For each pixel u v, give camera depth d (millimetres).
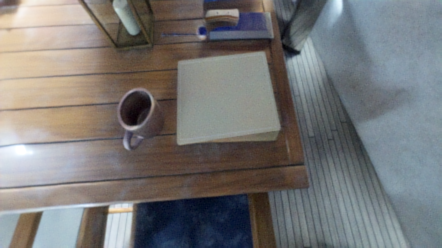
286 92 467
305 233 996
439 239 836
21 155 404
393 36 878
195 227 603
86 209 624
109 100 456
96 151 408
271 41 529
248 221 610
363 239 988
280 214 1030
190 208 623
